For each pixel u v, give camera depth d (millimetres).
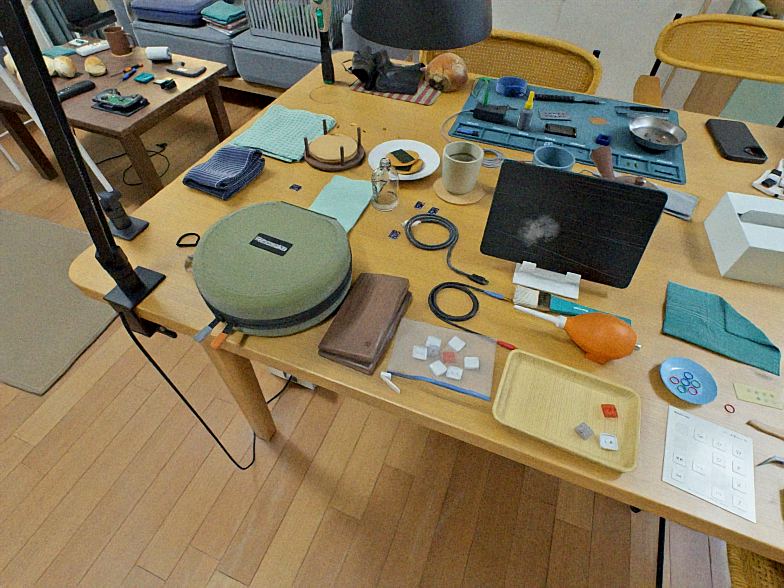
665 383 482
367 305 527
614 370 505
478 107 876
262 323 493
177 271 597
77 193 441
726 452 442
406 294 556
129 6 2164
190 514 1041
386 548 1001
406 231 647
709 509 407
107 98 1495
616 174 745
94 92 1587
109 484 1082
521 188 551
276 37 2012
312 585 952
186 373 1293
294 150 791
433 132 859
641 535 1028
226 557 983
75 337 1359
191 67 1747
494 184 746
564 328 511
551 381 490
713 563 993
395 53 2209
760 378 502
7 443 1146
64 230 1688
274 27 2005
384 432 1184
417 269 608
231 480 1094
